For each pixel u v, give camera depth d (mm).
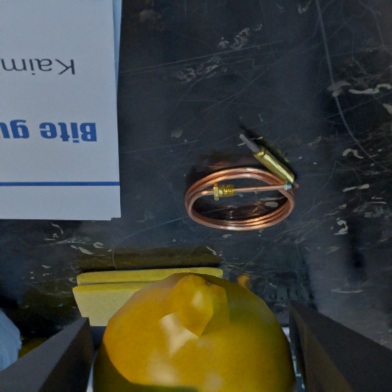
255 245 438
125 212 392
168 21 261
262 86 298
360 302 539
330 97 307
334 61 285
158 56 278
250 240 431
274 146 339
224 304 139
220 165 352
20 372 136
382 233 431
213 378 137
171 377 138
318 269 477
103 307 475
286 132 329
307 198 387
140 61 280
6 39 261
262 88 299
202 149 339
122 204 383
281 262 464
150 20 260
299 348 156
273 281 492
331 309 550
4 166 338
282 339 152
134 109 308
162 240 426
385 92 305
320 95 305
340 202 393
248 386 139
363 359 129
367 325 589
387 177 371
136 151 337
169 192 374
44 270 457
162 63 281
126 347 144
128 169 352
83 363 158
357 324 586
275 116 317
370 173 366
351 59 285
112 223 403
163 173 357
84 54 270
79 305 474
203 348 139
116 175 350
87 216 387
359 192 384
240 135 323
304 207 396
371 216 410
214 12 258
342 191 382
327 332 142
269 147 340
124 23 260
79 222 400
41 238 415
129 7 253
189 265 461
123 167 350
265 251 447
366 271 484
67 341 150
